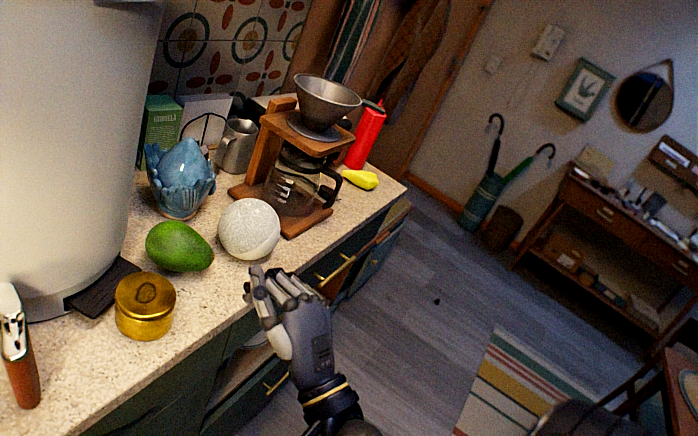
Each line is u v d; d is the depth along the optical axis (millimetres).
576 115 2599
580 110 2520
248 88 1076
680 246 2219
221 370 938
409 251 2540
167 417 628
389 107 1727
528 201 2951
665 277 2599
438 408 1661
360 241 1074
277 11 980
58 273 410
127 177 454
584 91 2469
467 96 2925
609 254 2764
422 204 3118
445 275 2479
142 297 472
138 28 336
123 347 462
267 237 637
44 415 359
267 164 811
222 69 949
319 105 658
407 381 1724
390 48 1637
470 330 2151
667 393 1069
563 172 2762
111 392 412
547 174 2822
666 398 1135
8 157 300
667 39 2158
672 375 1116
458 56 2656
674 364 1175
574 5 2372
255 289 439
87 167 368
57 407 372
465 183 3146
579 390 2057
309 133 701
